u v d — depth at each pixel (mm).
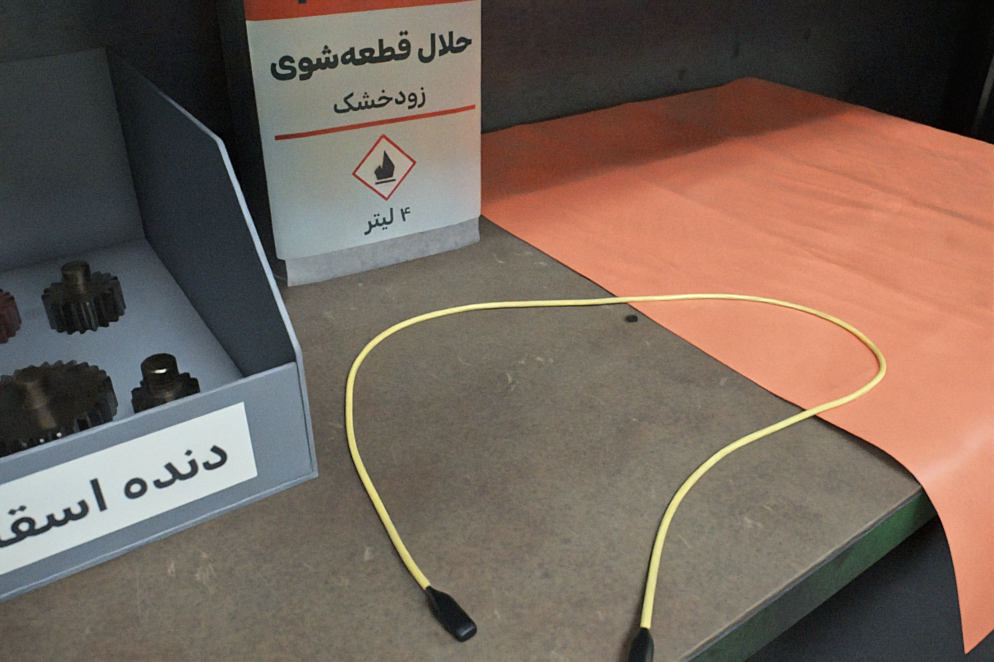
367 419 447
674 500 388
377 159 565
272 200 548
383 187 578
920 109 1461
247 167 580
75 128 577
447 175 600
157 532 364
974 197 739
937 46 1404
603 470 412
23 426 406
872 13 1250
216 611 333
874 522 381
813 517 382
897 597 611
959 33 1430
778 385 474
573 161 805
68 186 591
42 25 627
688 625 329
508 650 318
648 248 633
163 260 597
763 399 465
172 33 687
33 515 324
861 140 881
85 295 514
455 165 599
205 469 364
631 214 692
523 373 487
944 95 1490
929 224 682
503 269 604
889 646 572
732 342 516
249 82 514
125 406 448
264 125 520
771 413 453
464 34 556
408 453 422
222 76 728
